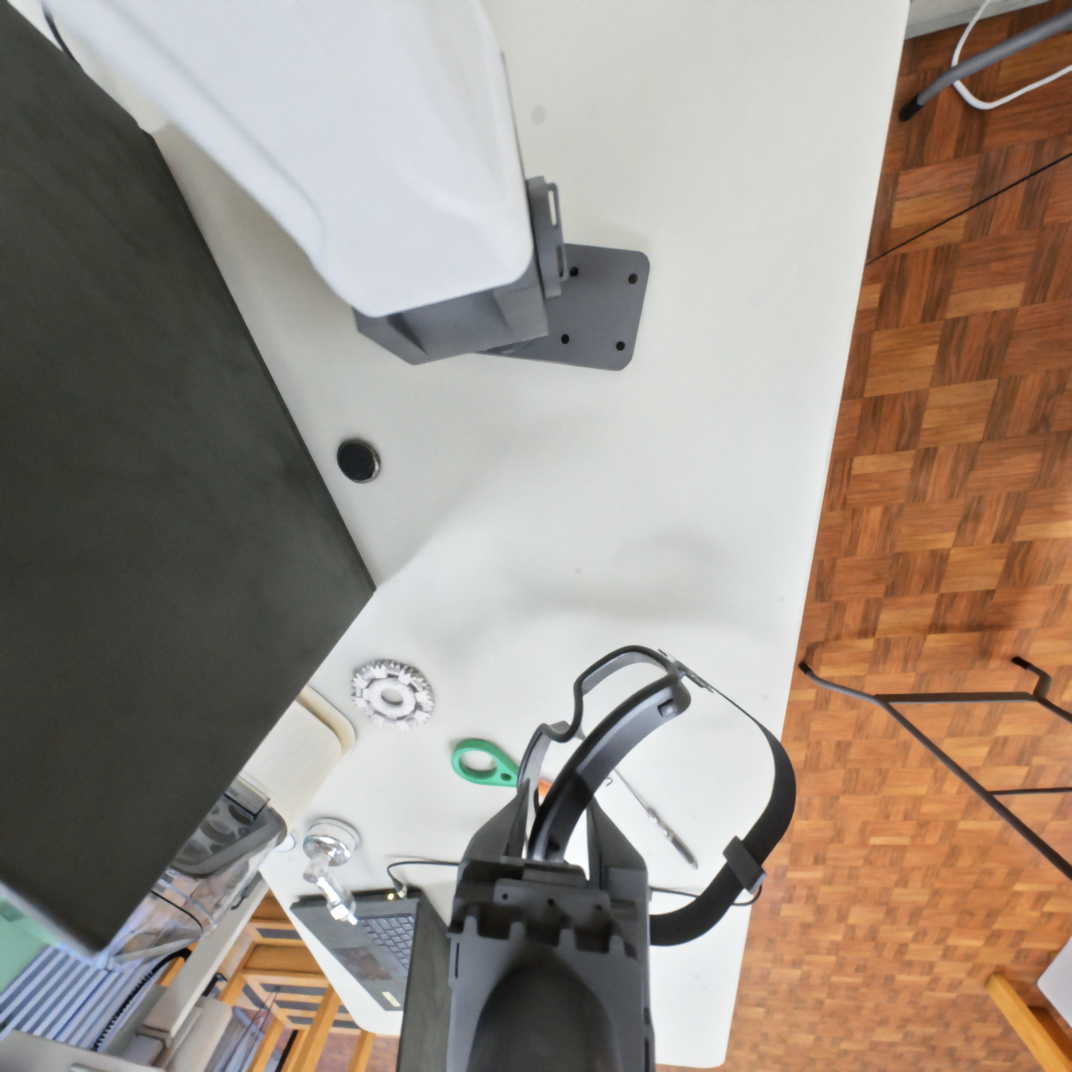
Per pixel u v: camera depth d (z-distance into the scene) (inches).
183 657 5.39
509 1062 4.19
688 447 10.48
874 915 62.51
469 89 2.76
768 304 9.07
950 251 29.87
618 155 8.31
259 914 69.12
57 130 6.19
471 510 11.81
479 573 12.64
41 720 3.75
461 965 5.35
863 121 7.75
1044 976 20.77
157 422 6.26
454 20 2.60
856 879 59.51
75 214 6.01
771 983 73.55
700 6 7.36
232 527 7.16
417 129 2.42
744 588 11.93
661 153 8.23
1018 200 28.39
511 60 7.90
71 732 3.95
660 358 9.72
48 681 3.90
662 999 22.48
